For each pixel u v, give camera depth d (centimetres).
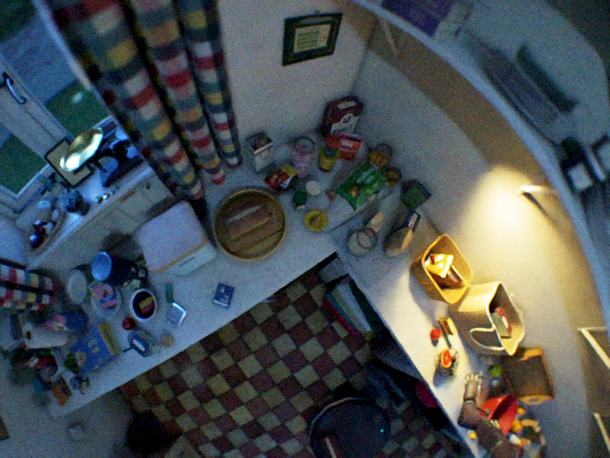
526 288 70.2
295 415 139.8
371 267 100.7
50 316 74.1
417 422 140.9
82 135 53.7
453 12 28.1
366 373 146.4
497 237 77.5
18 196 49.7
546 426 62.3
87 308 80.5
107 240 83.3
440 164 88.6
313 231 103.3
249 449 125.4
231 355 150.9
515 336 74.8
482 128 61.7
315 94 96.3
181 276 92.6
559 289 53.5
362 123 118.0
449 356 84.6
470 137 68.3
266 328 160.0
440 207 101.7
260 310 163.8
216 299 90.7
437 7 28.8
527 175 53.8
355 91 106.9
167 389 134.4
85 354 66.6
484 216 79.8
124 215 80.3
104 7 17.4
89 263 86.7
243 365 149.2
